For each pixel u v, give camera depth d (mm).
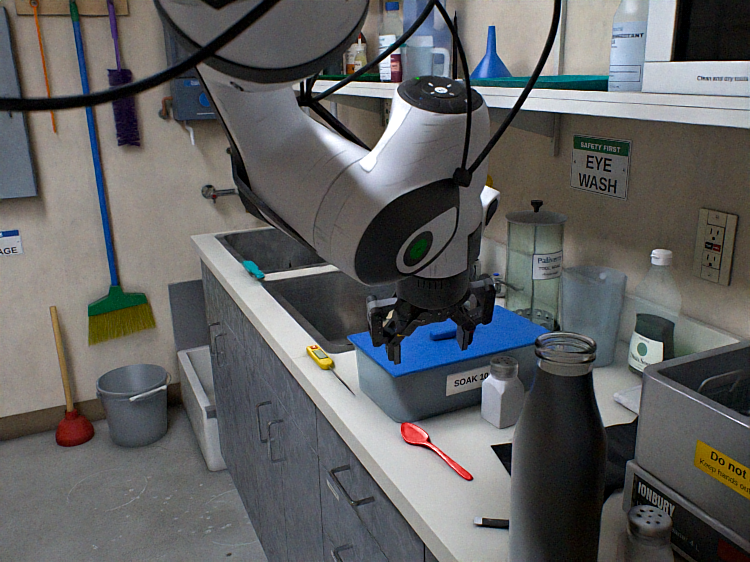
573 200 1399
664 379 721
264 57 342
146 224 2769
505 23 1521
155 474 2505
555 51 1366
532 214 1271
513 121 1362
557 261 1273
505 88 1053
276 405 1535
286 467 1531
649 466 750
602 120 1292
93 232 2694
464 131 531
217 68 358
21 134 2404
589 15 1283
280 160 549
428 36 1586
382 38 1582
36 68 2467
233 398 2033
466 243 623
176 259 2856
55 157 2569
